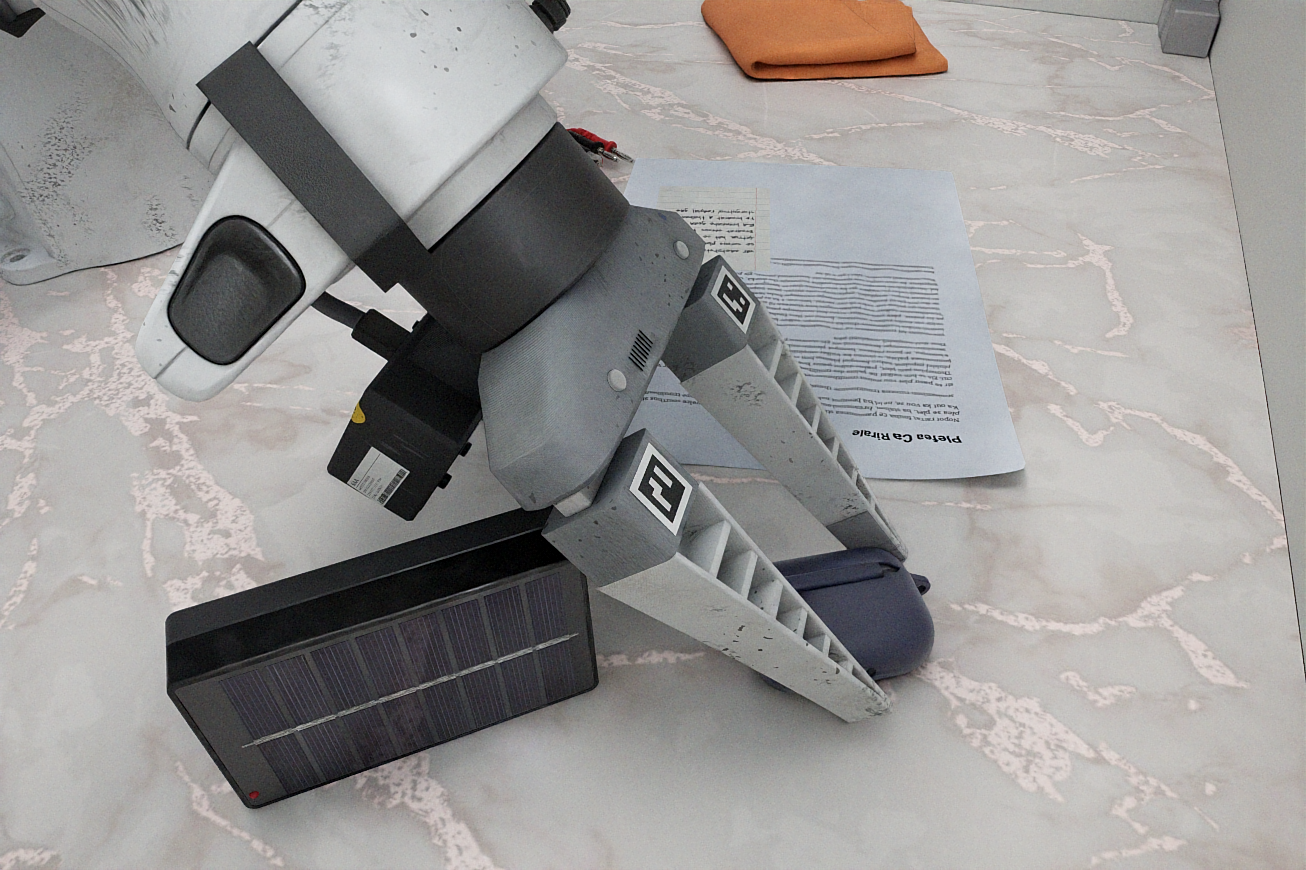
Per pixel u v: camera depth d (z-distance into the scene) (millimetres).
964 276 502
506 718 304
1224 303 478
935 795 282
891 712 289
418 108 197
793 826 276
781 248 529
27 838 277
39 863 271
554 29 244
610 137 651
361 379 448
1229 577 342
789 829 276
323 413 429
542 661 292
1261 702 302
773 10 789
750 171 603
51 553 367
